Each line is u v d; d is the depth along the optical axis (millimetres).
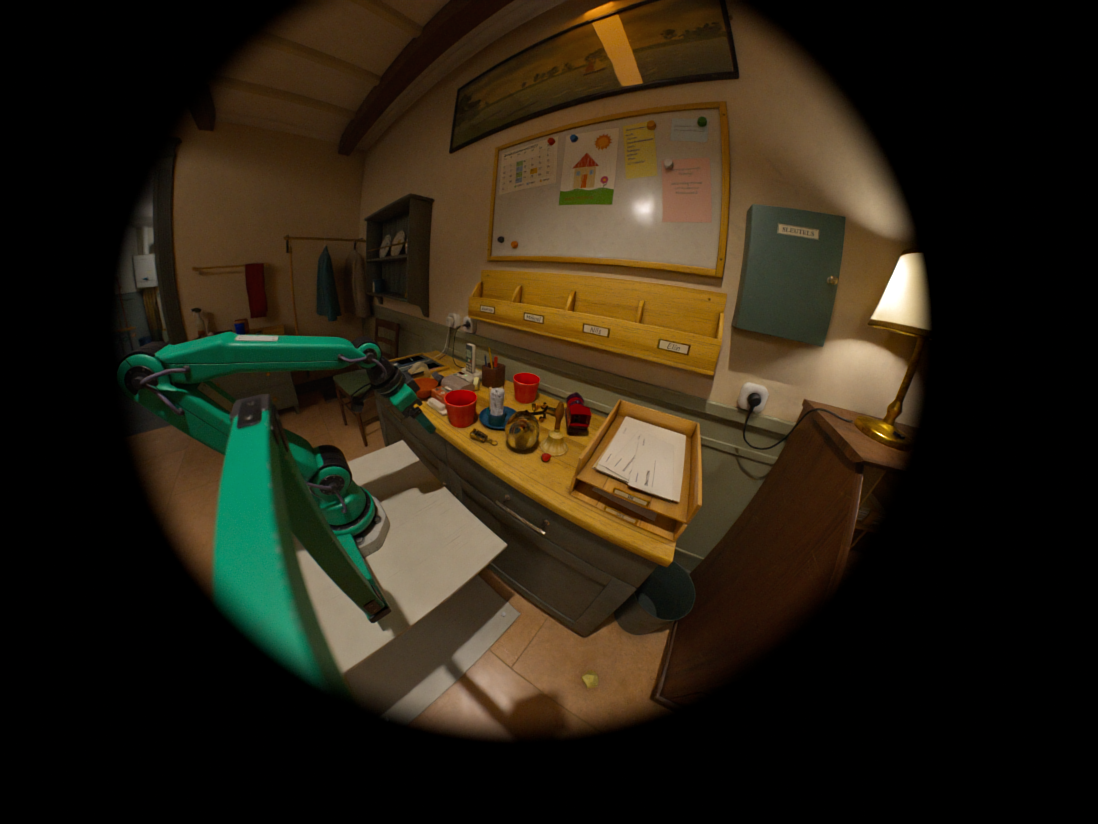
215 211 1062
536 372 1028
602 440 598
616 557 392
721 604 358
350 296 2096
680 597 525
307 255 1831
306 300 1921
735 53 321
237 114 885
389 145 1600
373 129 1665
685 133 504
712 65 379
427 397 878
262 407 125
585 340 774
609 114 630
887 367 271
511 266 1015
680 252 607
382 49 807
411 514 498
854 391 337
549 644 516
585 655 468
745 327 485
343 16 523
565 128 720
